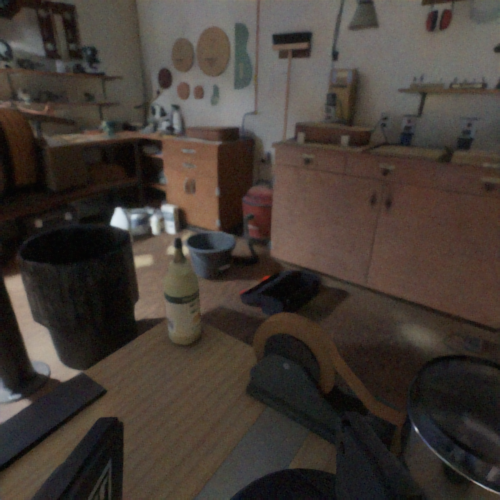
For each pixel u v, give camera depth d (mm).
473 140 1916
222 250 2169
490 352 1699
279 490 164
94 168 2935
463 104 2027
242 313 1951
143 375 472
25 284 1354
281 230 2353
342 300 2100
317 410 393
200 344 534
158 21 3134
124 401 432
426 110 2145
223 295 2120
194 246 2394
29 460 362
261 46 2636
